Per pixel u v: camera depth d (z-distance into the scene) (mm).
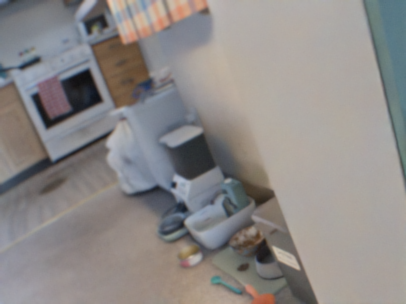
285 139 631
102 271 1510
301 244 792
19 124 3164
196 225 1558
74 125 3489
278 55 532
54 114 3296
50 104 3245
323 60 475
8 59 3349
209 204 1584
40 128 3272
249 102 654
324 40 456
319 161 595
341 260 707
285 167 678
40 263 1723
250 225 1516
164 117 1836
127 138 2029
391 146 471
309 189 658
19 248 1962
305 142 595
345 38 431
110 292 1367
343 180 576
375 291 678
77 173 2942
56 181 2938
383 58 412
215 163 1865
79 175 2869
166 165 1895
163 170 1891
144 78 3894
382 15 386
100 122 3662
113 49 3607
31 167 3394
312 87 517
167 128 1858
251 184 1644
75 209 2228
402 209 516
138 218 1860
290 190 708
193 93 1647
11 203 2839
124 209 2007
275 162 695
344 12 412
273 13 493
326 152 570
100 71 3591
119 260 1554
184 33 1433
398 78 420
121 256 1578
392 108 441
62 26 3648
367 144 499
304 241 775
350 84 464
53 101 3256
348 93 475
